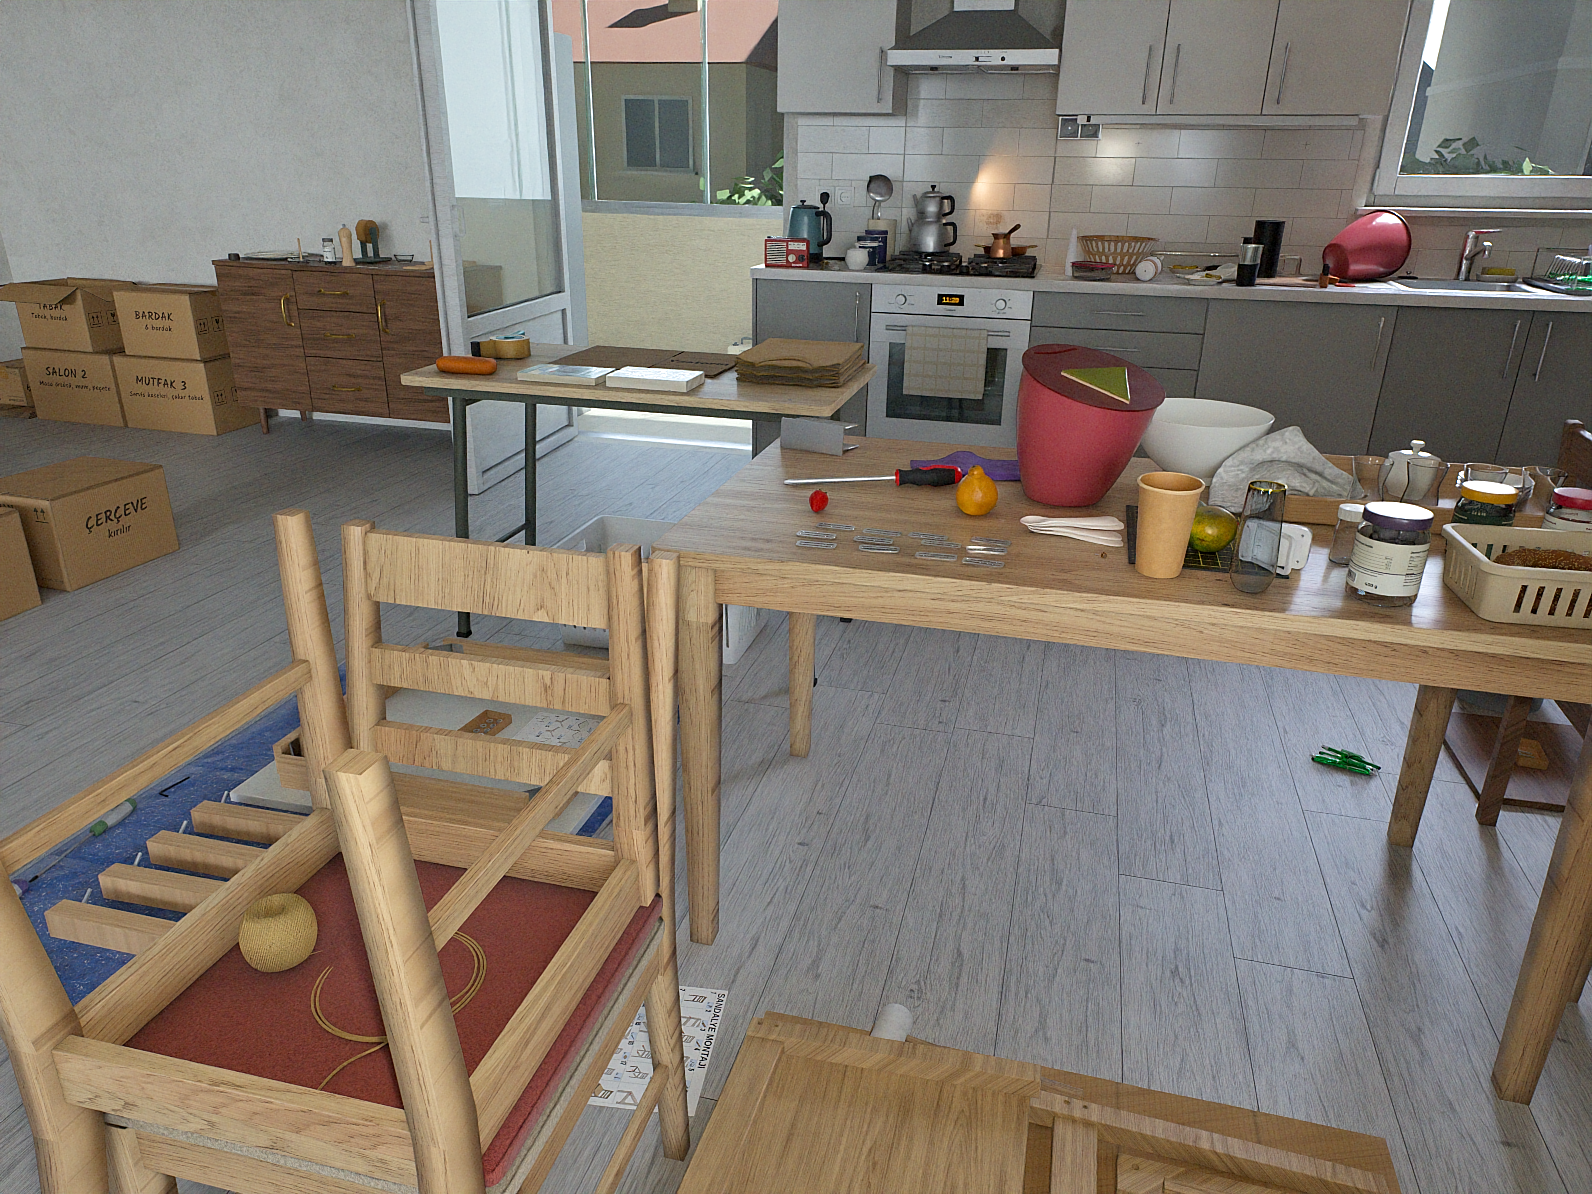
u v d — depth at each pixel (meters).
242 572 3.618
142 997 1.077
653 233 6.629
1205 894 2.122
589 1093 1.175
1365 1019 1.824
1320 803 2.432
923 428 4.294
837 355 2.880
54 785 2.411
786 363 2.811
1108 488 1.884
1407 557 1.453
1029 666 3.057
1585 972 1.850
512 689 1.322
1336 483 1.907
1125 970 1.919
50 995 0.970
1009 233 4.082
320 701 1.279
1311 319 3.823
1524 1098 1.667
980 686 2.936
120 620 3.240
